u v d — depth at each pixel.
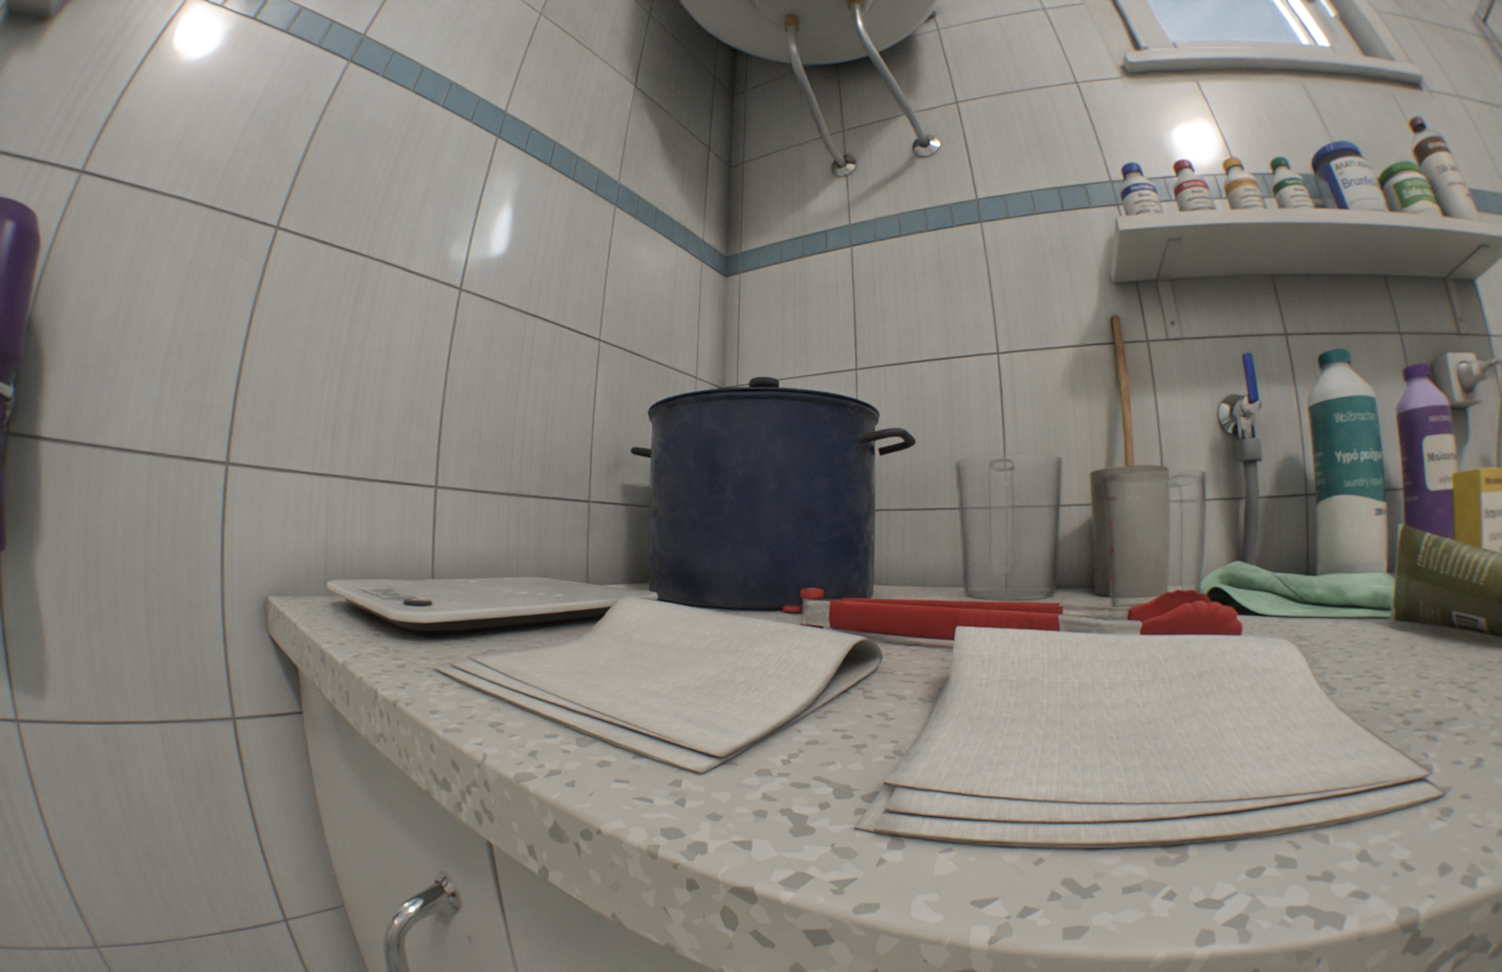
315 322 0.354
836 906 0.075
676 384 0.780
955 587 0.656
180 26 0.171
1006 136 0.663
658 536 0.520
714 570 0.471
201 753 0.238
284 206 0.315
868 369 0.753
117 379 0.206
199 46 0.197
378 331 0.408
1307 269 0.421
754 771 0.137
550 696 0.182
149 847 0.169
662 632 0.266
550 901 0.146
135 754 0.187
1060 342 0.617
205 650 0.260
